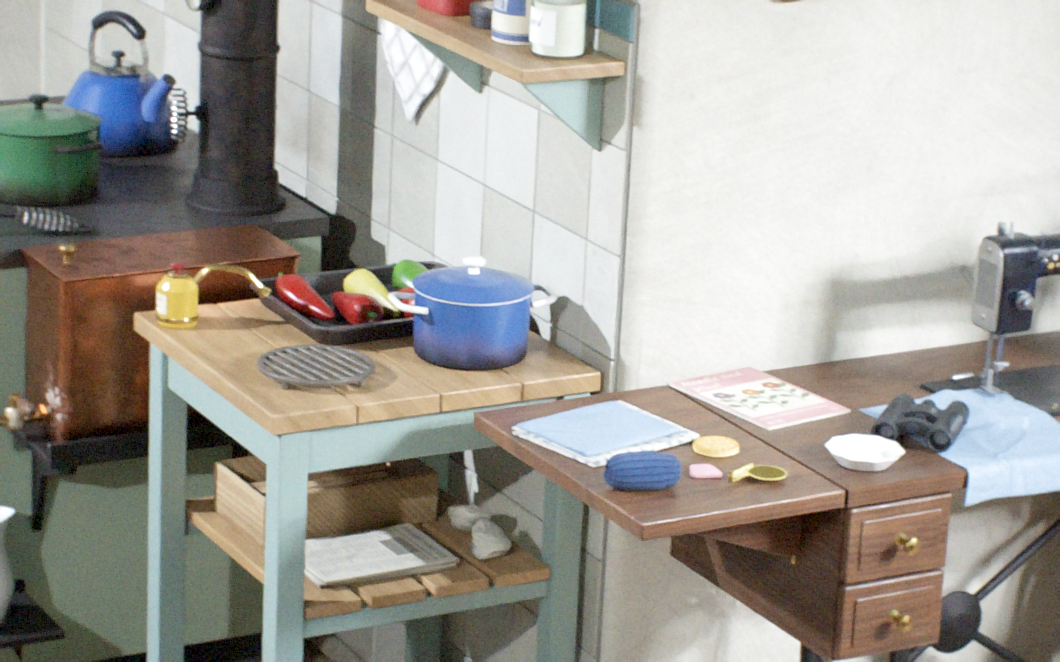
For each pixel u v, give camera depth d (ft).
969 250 15.057
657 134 13.985
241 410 13.865
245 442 14.110
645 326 14.268
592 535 14.673
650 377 14.368
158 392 14.868
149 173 16.702
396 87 15.917
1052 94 15.016
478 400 14.068
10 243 15.369
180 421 14.940
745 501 12.966
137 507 16.071
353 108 16.378
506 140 14.963
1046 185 15.169
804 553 13.548
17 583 15.822
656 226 14.132
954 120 14.776
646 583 14.714
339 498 14.797
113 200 16.177
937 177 14.829
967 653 15.840
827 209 14.570
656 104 13.935
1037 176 15.124
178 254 15.311
